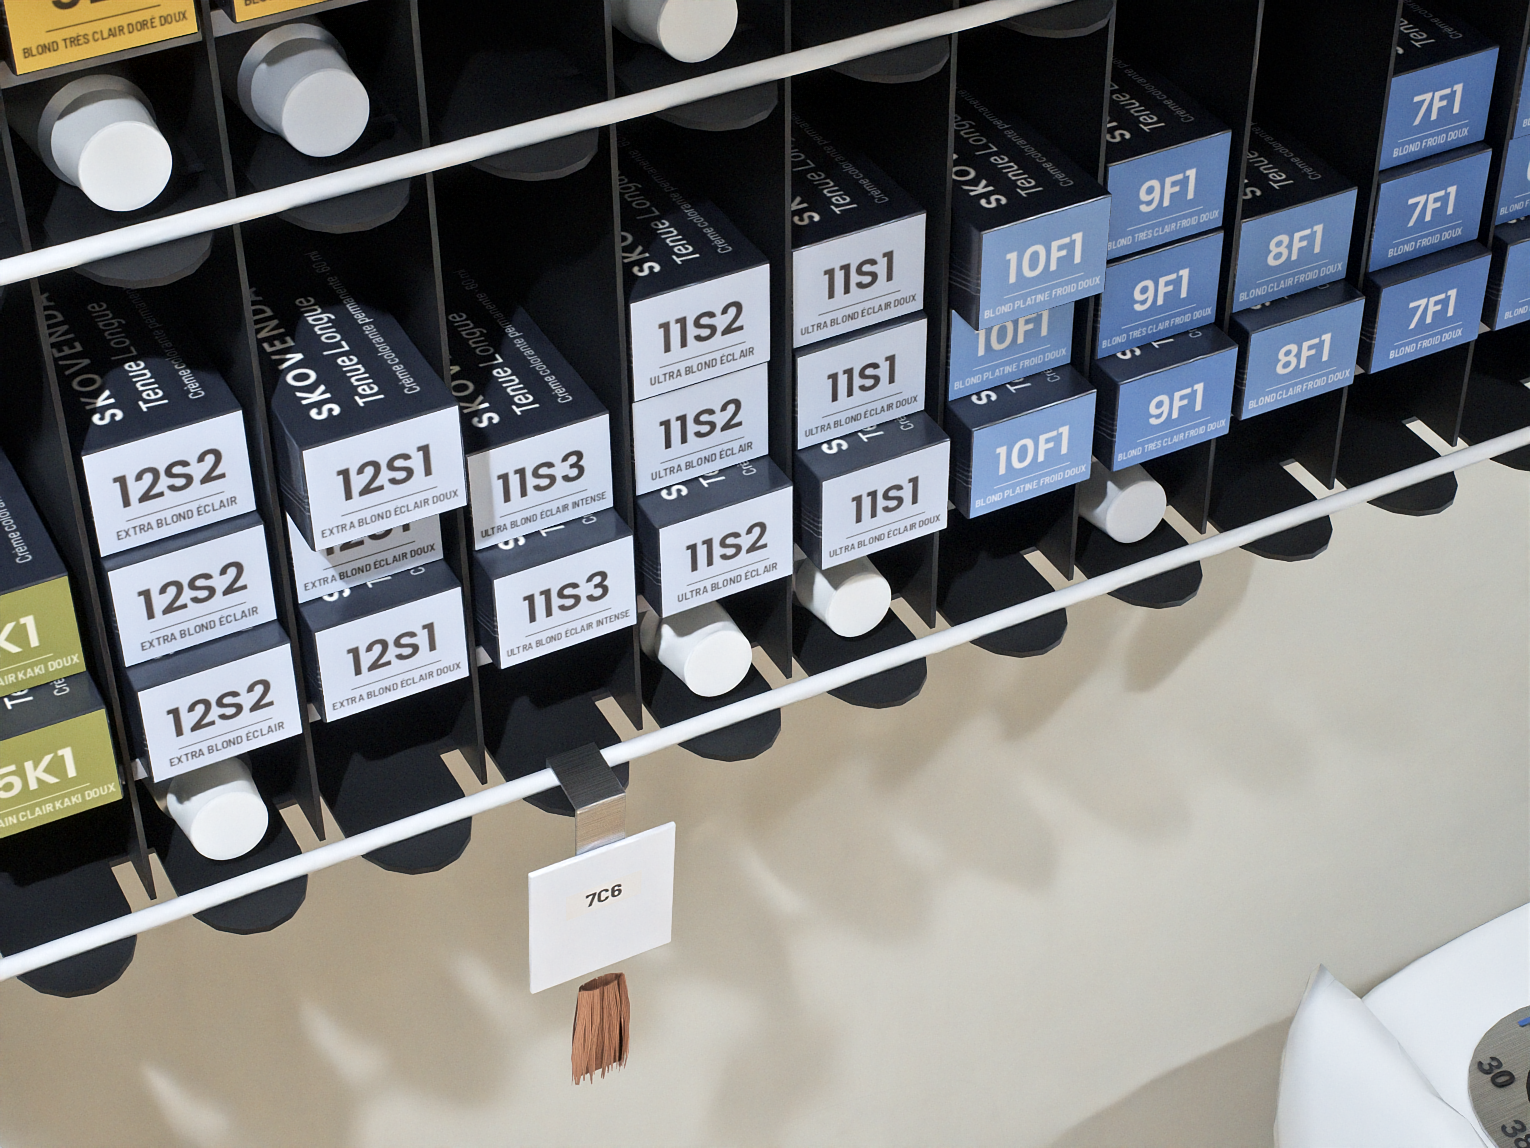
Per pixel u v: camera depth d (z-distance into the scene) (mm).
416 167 634
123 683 694
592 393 723
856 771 1105
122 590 675
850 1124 1230
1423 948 1365
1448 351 862
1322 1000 1049
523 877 1052
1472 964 1132
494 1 698
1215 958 1288
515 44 682
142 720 689
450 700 767
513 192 739
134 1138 1034
